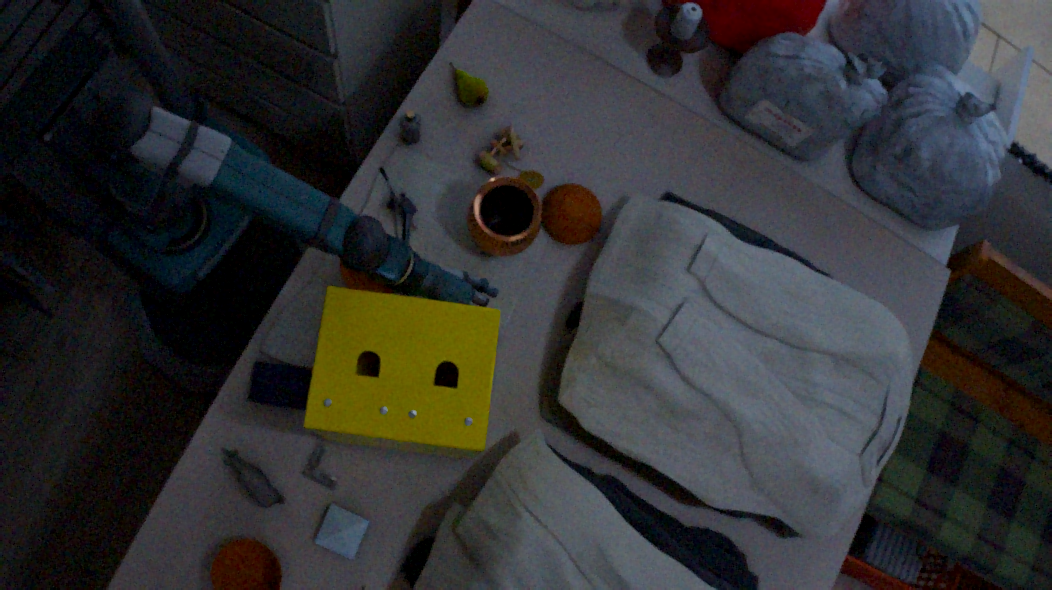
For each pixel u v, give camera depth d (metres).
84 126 1.160
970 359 1.977
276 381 1.368
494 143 1.504
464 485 1.379
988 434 1.864
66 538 2.001
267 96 2.016
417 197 1.489
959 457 1.841
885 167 1.546
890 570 2.128
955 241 2.014
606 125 1.576
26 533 1.986
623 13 1.679
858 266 1.579
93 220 1.333
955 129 1.420
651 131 1.586
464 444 1.098
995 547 1.801
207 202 1.427
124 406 2.109
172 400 2.132
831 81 1.416
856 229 1.598
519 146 1.517
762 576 1.407
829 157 1.664
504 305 1.462
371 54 1.831
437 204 1.491
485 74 1.568
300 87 1.851
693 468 1.319
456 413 1.106
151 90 2.332
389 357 1.114
